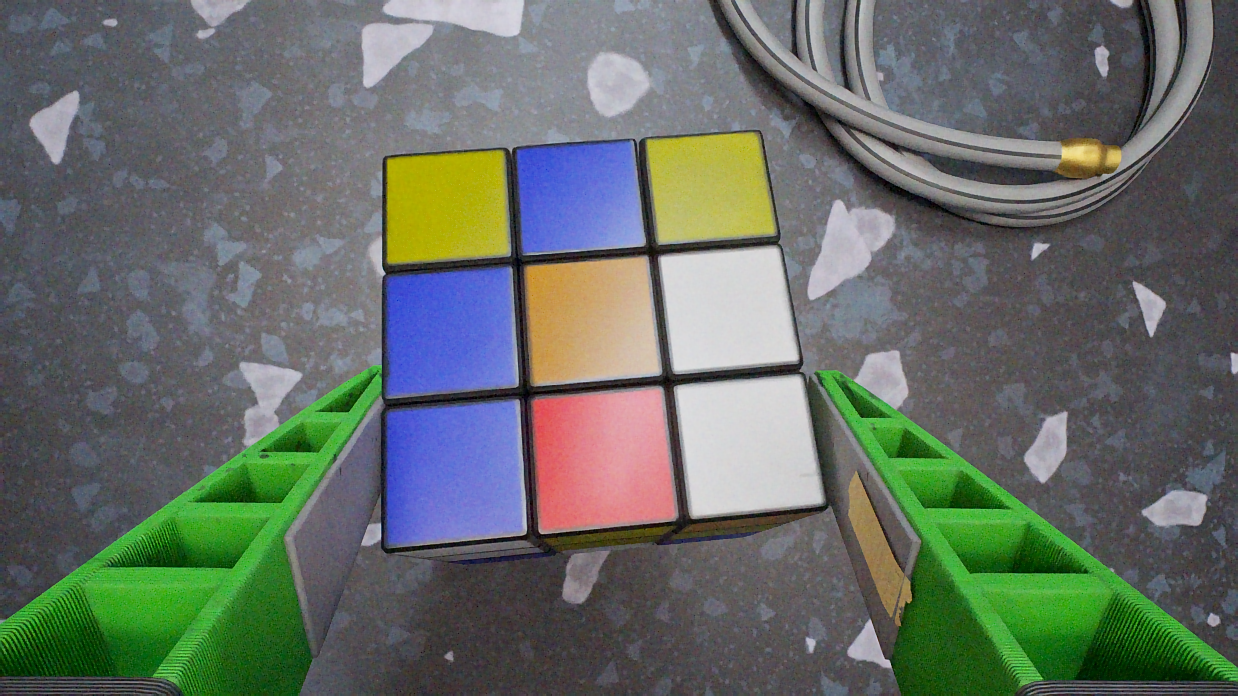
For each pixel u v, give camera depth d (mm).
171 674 67
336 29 289
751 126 304
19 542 267
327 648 276
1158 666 76
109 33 280
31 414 270
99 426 272
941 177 290
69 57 278
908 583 92
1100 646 83
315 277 283
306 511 93
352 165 287
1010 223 305
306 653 96
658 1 303
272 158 284
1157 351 319
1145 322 319
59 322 272
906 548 92
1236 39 331
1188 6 313
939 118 313
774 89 306
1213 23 308
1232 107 329
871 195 308
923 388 306
